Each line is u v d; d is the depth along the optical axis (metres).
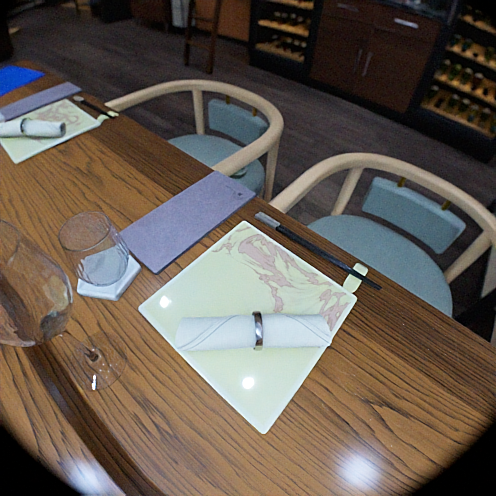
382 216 0.888
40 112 0.686
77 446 0.222
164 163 0.580
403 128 2.344
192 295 0.372
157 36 3.816
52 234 0.439
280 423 0.288
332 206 1.621
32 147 0.579
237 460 0.262
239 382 0.304
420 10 1.777
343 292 0.388
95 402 0.287
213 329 0.308
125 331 0.345
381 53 2.148
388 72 2.198
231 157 0.752
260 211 0.502
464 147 2.166
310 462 0.262
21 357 0.270
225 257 0.416
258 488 0.245
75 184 0.522
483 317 1.182
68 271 0.396
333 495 0.240
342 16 2.187
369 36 2.130
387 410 0.298
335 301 0.378
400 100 2.262
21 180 0.523
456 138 2.174
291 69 2.761
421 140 2.231
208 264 0.406
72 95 0.783
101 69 2.880
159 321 0.345
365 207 0.894
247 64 3.130
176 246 0.432
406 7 1.826
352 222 0.925
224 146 1.179
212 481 0.247
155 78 2.732
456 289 1.282
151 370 0.317
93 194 0.507
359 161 0.789
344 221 0.926
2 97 0.780
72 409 0.279
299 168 1.848
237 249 0.427
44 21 4.817
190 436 0.274
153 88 1.024
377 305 0.391
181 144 1.171
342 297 0.383
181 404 0.295
